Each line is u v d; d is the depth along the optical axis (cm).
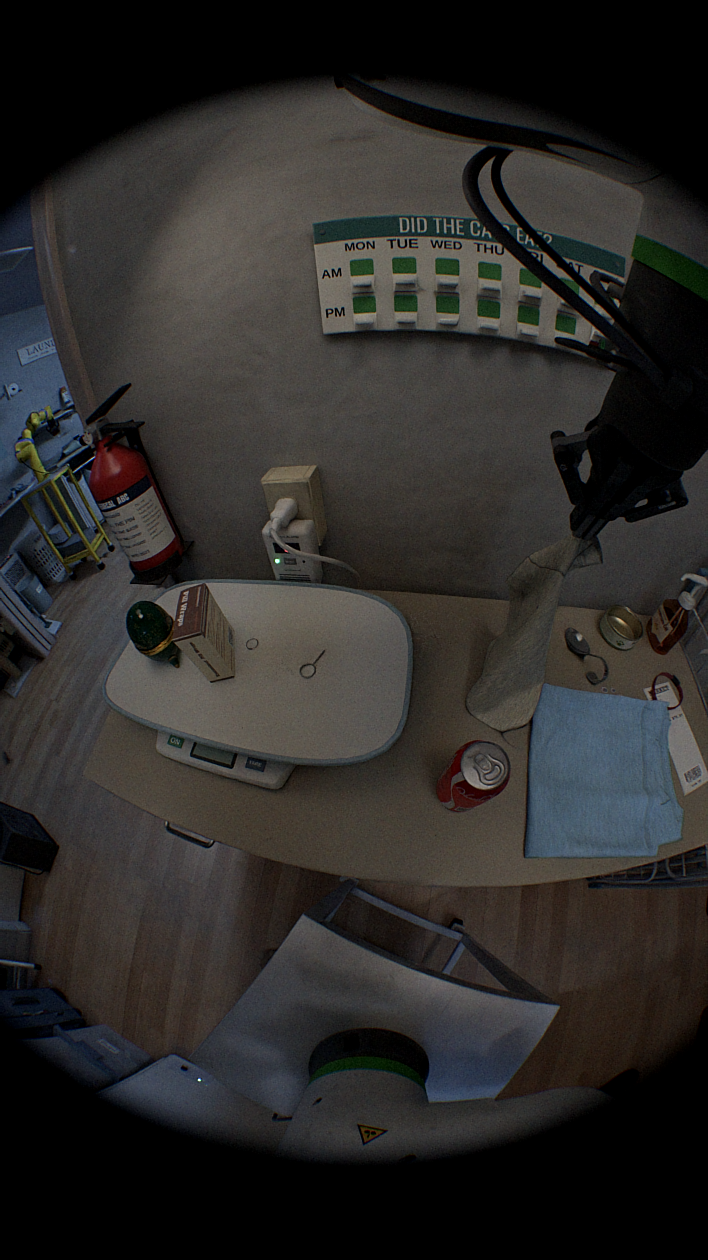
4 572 161.2
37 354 135.6
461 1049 14.5
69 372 29.1
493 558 51.2
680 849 22.9
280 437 40.8
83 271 16.5
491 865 29.0
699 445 9.5
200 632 34.3
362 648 44.8
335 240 18.9
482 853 30.1
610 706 38.6
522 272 18.4
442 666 48.0
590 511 20.8
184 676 43.4
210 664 39.1
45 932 49.6
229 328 28.4
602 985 41.2
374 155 9.4
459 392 32.5
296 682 42.2
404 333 28.0
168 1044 31.1
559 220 11.8
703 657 59.1
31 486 152.8
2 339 89.1
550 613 30.4
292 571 49.0
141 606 37.8
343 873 30.0
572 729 37.8
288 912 77.9
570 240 13.2
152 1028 34.9
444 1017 18.8
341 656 44.4
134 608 37.3
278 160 9.6
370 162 10.3
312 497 43.2
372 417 37.1
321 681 42.1
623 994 34.4
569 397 29.0
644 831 26.2
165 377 33.4
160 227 14.8
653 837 25.1
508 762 26.7
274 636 47.3
